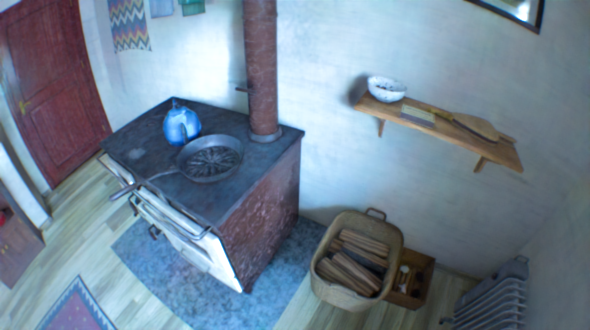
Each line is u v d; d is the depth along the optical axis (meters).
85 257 1.287
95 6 1.443
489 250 1.068
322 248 1.256
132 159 0.905
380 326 1.117
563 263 0.512
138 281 1.243
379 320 1.145
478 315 0.786
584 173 0.504
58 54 1.351
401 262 1.411
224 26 1.074
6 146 0.945
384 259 1.303
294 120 1.249
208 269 1.070
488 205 0.937
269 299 1.250
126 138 1.031
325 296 1.175
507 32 0.505
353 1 0.746
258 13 0.652
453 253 1.229
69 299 0.997
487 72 0.643
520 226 0.873
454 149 0.898
